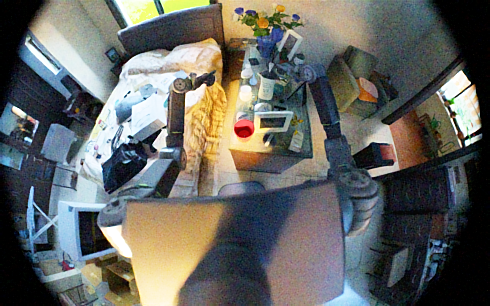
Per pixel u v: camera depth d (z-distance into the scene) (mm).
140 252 100
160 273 92
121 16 1026
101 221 123
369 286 686
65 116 1741
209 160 1503
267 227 113
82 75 1129
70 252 341
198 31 1350
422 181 607
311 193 123
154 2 981
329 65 1672
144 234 109
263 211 120
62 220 436
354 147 1486
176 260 100
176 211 121
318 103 414
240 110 822
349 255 971
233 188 1147
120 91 1390
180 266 98
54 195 1227
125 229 127
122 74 1412
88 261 713
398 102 1209
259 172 1437
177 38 1429
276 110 777
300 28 1267
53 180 1364
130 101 1176
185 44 1437
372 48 1094
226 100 1768
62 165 1517
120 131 1139
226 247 96
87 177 990
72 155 1602
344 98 1324
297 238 107
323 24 1113
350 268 892
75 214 490
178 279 91
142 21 1149
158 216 118
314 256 97
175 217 118
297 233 109
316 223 111
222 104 1767
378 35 879
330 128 401
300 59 819
